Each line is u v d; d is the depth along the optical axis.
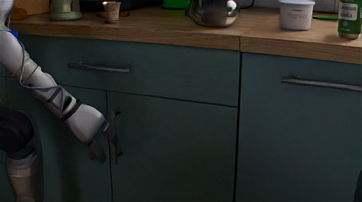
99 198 1.477
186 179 1.332
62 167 1.496
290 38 1.107
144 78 1.283
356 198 0.853
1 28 0.993
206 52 1.194
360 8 1.106
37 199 1.271
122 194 1.436
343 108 1.106
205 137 1.269
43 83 1.036
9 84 1.476
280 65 1.133
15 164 1.216
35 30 1.351
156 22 1.323
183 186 1.343
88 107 1.104
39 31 1.346
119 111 1.342
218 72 1.198
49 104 1.055
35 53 1.397
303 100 1.138
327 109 1.122
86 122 1.094
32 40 1.387
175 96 1.265
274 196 1.246
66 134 1.446
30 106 1.469
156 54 1.247
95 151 1.121
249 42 1.127
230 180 1.281
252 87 1.177
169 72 1.249
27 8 1.499
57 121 1.444
